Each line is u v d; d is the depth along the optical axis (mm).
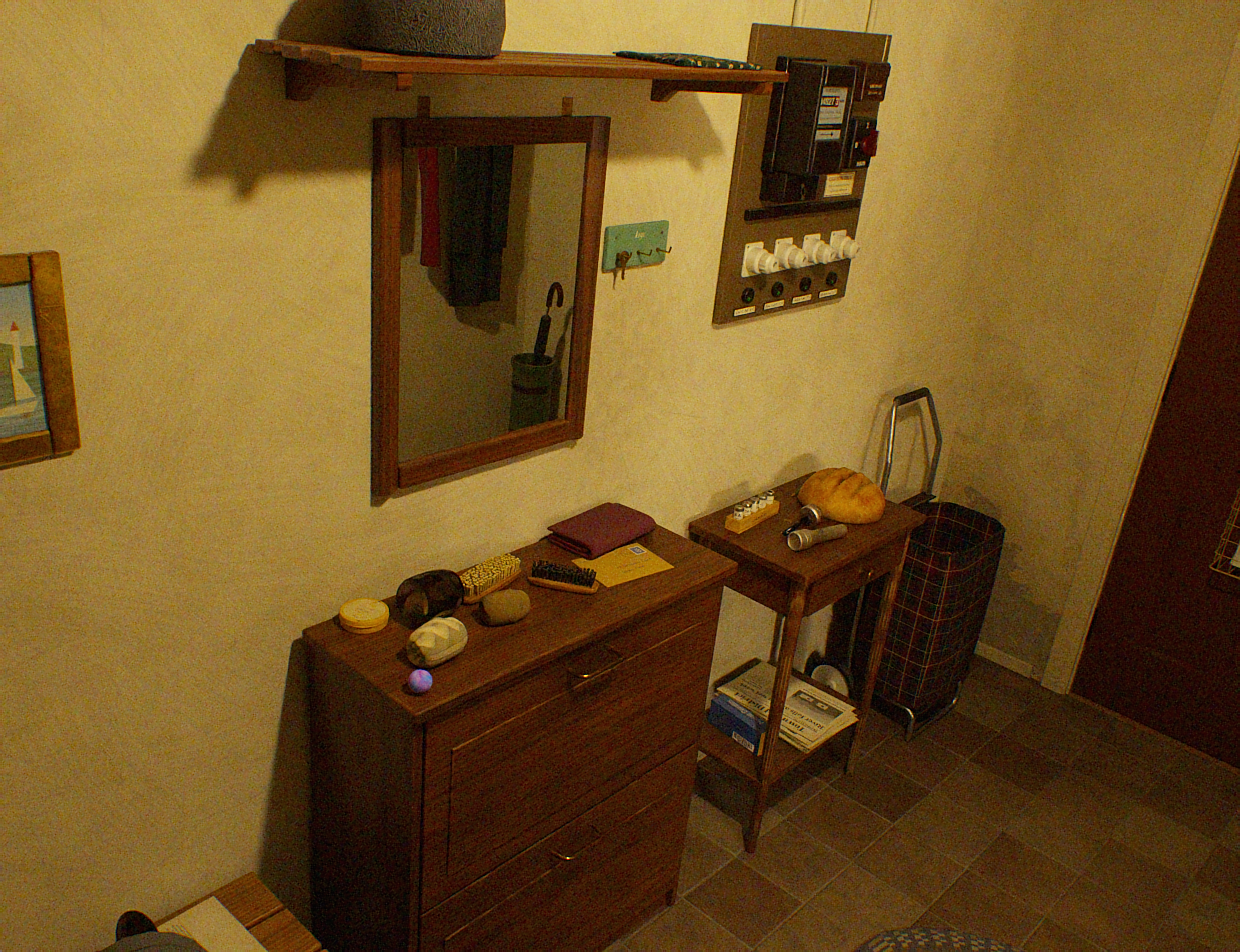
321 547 1789
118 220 1370
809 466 2896
